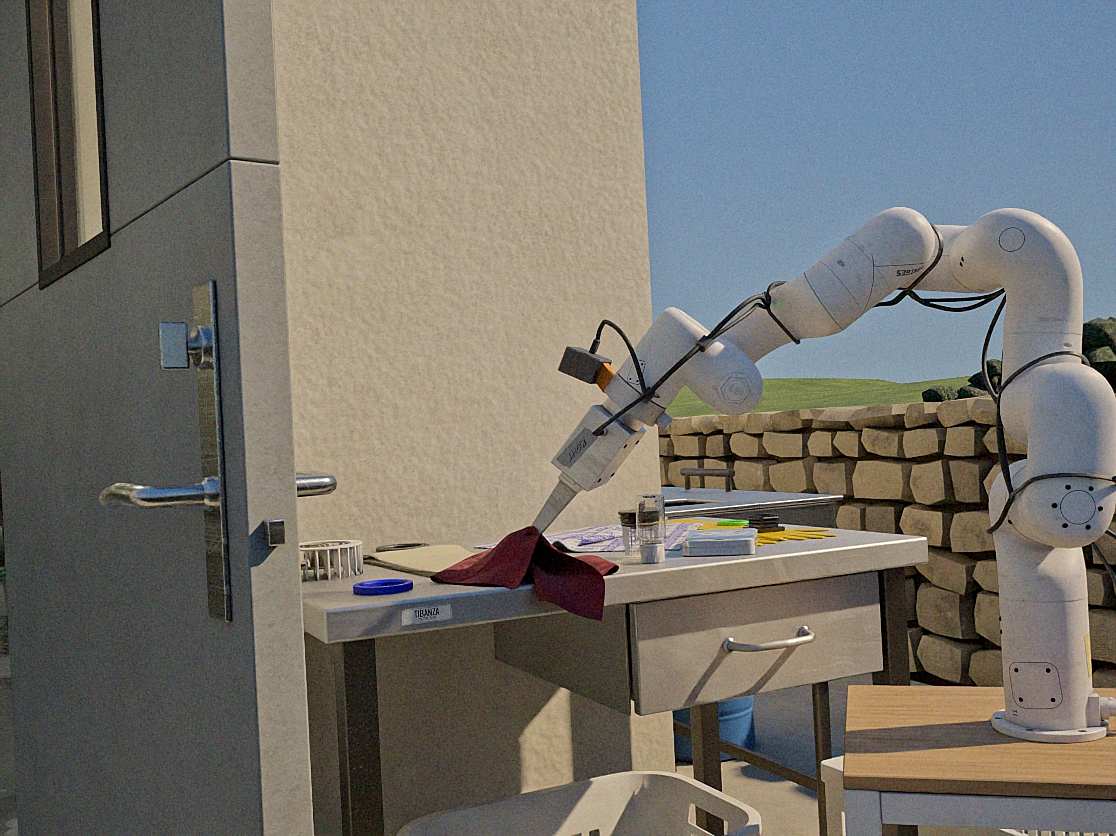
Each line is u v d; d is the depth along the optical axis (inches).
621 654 56.96
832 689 167.31
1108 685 140.55
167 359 32.98
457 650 76.63
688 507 97.00
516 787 78.35
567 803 72.59
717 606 58.10
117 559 43.57
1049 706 48.64
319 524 72.53
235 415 32.38
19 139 55.61
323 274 73.10
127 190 40.50
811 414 198.30
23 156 54.99
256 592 32.13
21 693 60.77
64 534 50.86
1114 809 42.66
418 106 76.41
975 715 52.98
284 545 32.69
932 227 52.07
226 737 34.08
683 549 60.01
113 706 44.92
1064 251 48.10
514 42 79.86
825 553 60.05
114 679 44.63
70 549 50.01
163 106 36.73
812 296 50.53
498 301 78.74
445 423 76.68
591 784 73.59
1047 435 46.07
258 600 32.16
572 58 81.97
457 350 77.23
